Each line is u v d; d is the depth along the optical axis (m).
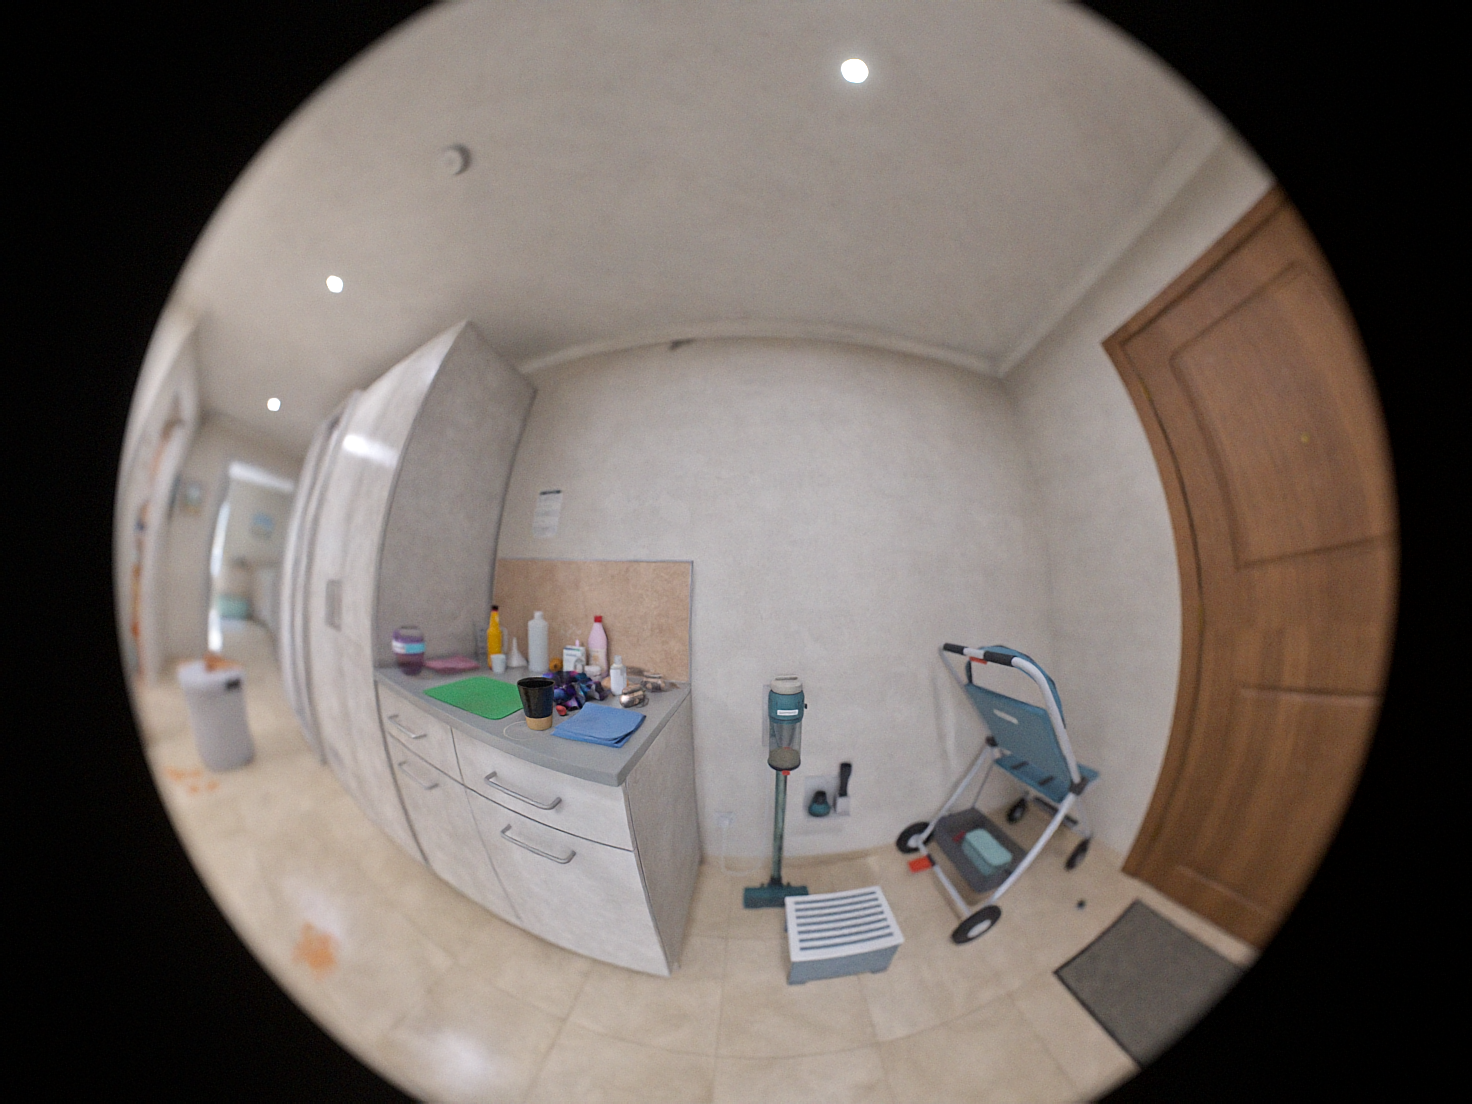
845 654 0.914
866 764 0.847
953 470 1.020
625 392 1.080
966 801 0.795
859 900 0.447
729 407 1.058
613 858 0.320
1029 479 1.023
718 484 1.006
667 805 0.532
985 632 0.917
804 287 0.886
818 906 0.447
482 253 0.435
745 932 0.448
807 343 1.120
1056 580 0.908
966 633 0.918
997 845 0.469
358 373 0.538
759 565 0.961
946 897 0.455
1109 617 0.607
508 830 0.315
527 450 1.045
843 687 0.896
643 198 0.461
